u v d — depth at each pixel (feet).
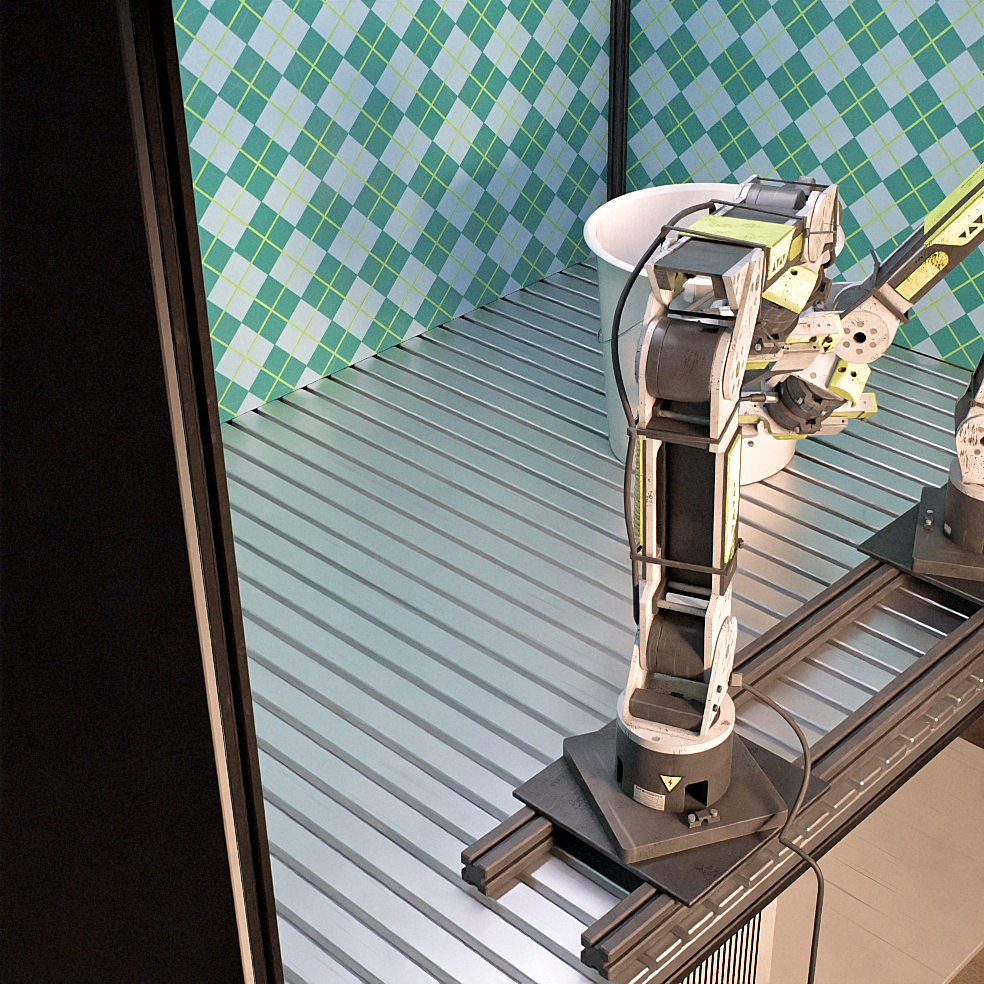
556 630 5.381
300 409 6.725
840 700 5.050
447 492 6.122
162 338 2.349
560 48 7.258
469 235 7.260
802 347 4.959
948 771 7.435
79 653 2.964
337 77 6.404
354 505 6.057
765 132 7.143
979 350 6.807
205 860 2.924
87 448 2.637
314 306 6.741
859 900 6.777
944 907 6.736
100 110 2.230
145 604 2.704
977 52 6.309
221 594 2.634
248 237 6.365
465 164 7.085
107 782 3.100
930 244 4.957
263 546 5.836
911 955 6.522
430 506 6.042
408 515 6.021
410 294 7.122
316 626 5.424
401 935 4.270
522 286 7.640
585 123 7.556
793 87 6.954
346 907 4.400
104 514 2.684
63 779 3.250
